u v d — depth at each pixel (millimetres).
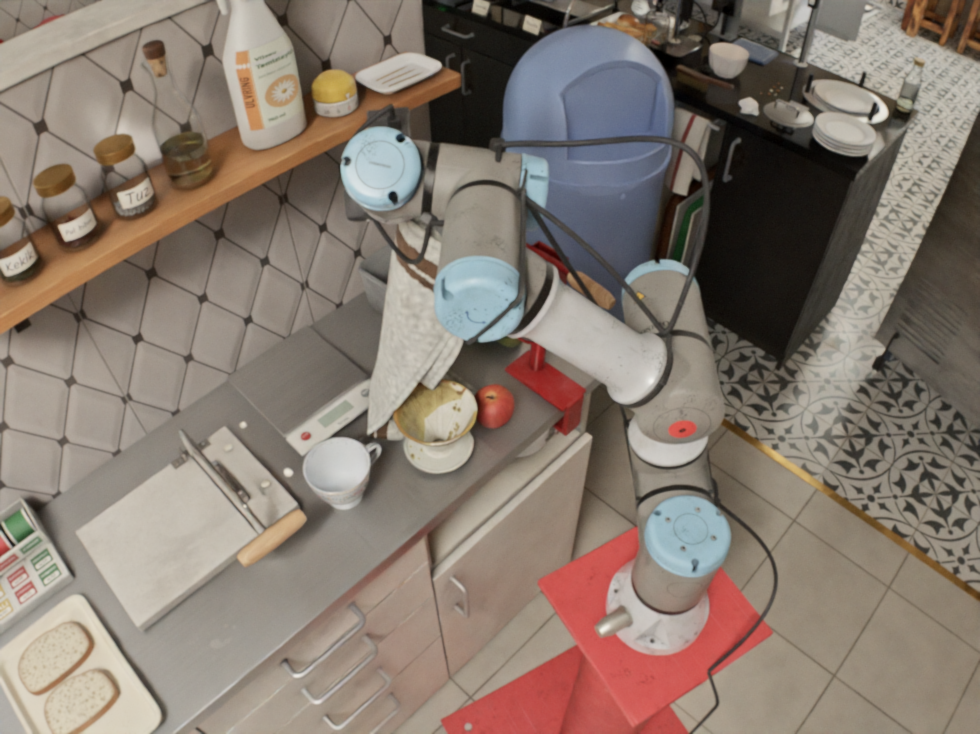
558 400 1150
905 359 2203
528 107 1719
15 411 915
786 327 2211
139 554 956
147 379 1071
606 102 1723
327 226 1185
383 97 984
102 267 774
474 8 2378
